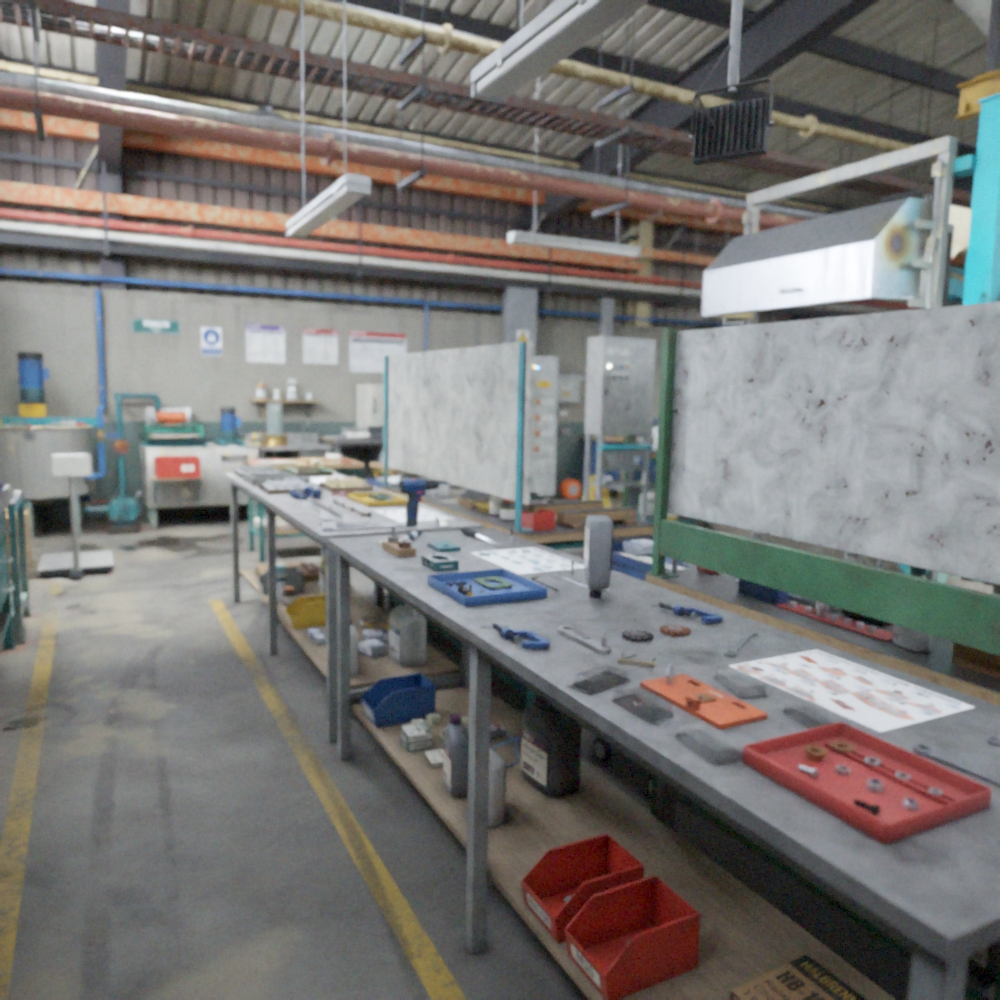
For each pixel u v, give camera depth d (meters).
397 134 8.305
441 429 3.896
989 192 4.314
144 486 8.062
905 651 1.773
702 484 2.304
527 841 2.136
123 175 8.303
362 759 3.066
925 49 7.766
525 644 1.712
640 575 2.753
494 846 2.110
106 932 2.066
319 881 2.299
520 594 2.135
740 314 5.727
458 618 1.962
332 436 9.229
